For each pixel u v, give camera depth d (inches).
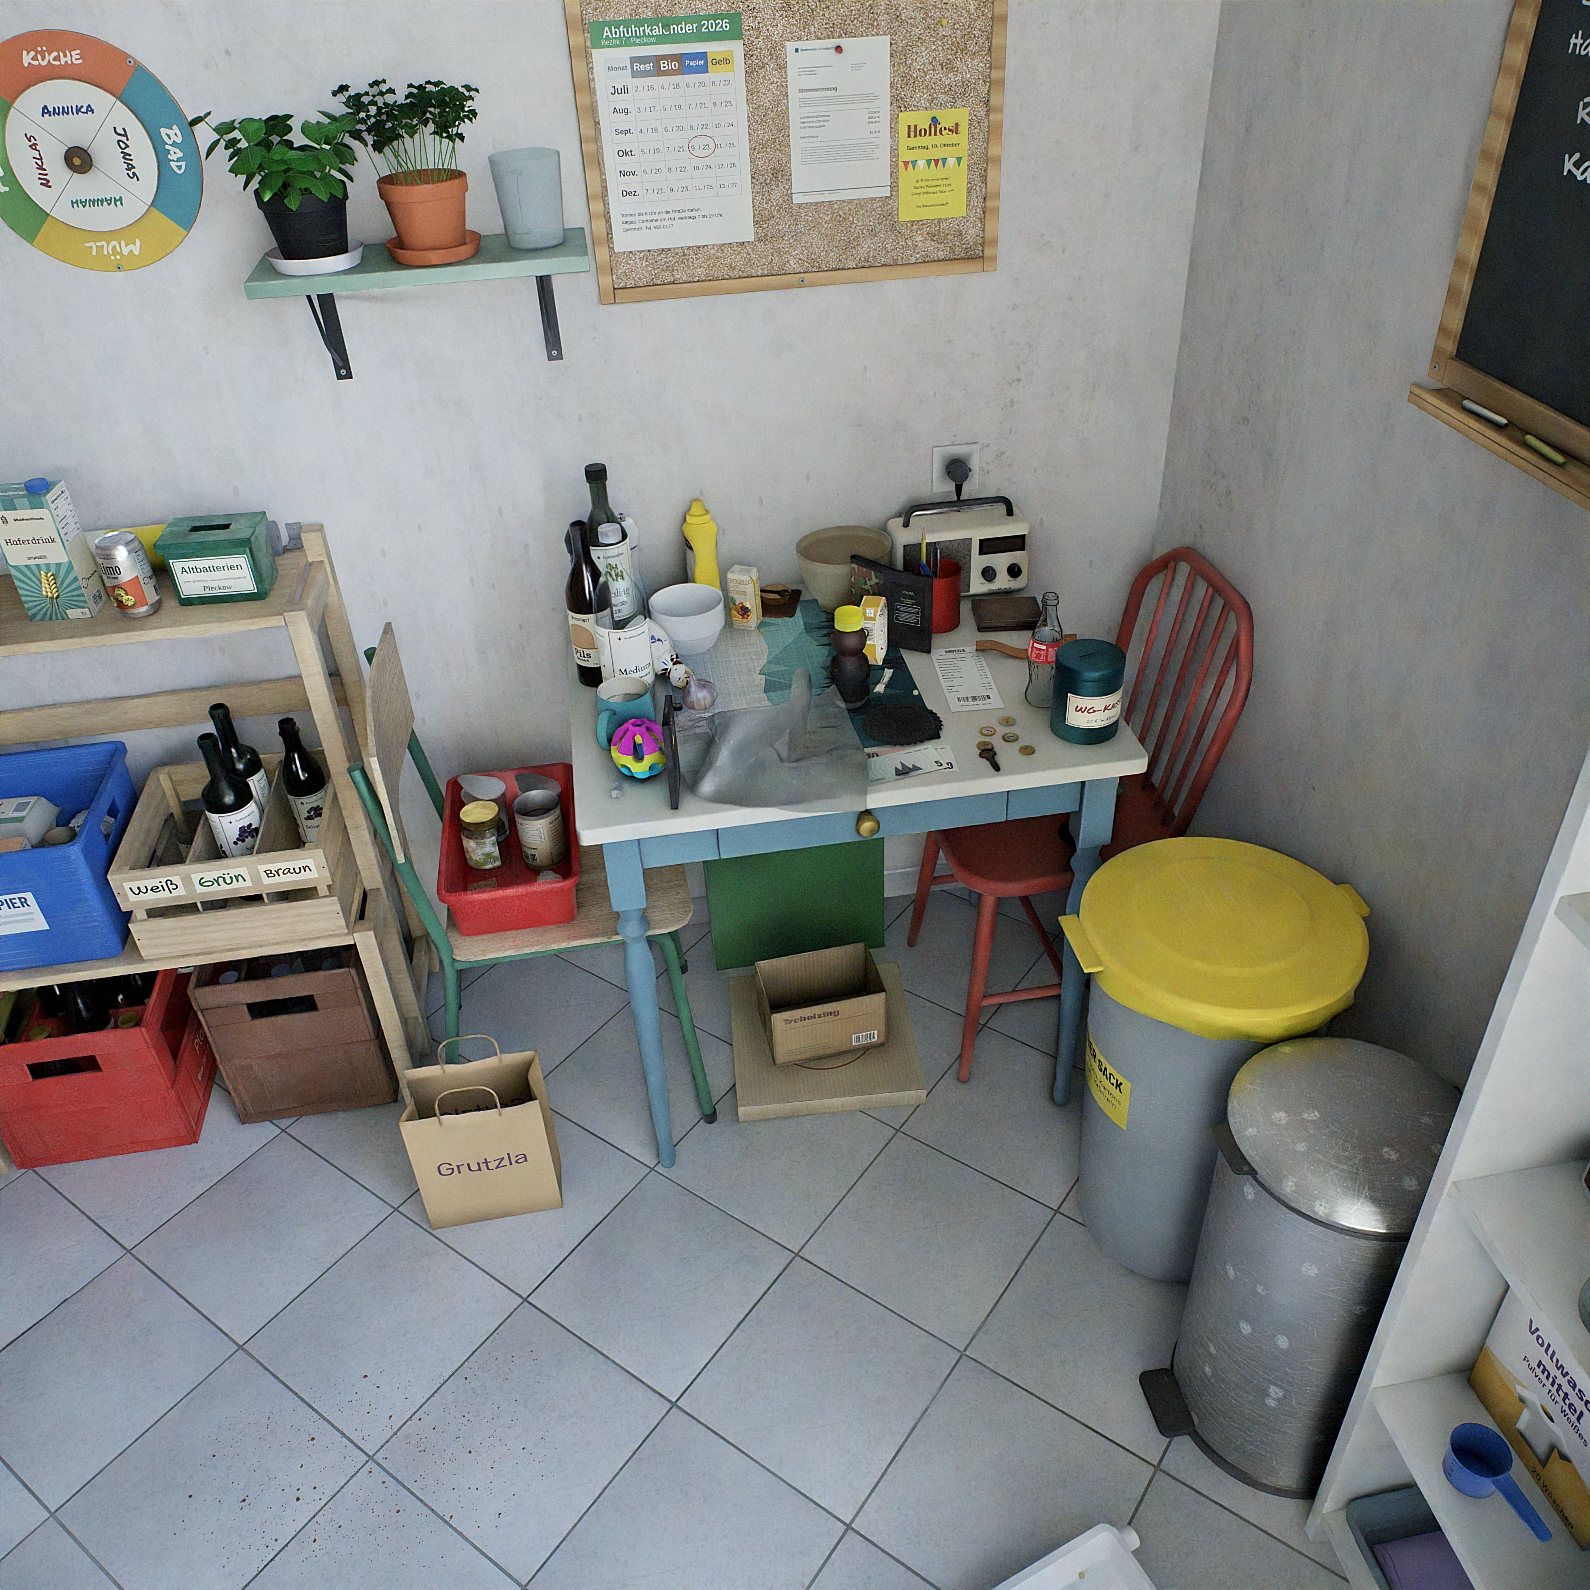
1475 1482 54.04
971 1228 83.33
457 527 86.31
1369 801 71.18
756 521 89.46
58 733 88.67
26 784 86.52
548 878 83.32
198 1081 92.97
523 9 70.67
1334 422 69.84
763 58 73.40
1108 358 86.96
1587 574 52.95
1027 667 81.34
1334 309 68.47
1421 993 68.58
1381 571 67.28
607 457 85.28
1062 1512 68.94
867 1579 66.67
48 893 78.84
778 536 90.34
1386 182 62.73
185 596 77.38
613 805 71.21
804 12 72.46
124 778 85.89
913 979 101.91
